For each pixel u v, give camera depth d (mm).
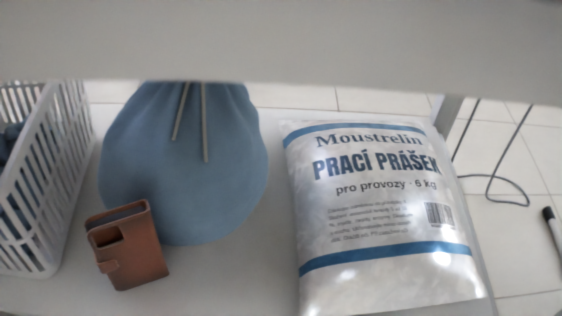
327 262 592
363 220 615
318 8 121
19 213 583
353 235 605
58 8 115
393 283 582
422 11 121
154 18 121
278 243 677
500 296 862
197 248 658
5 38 121
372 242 598
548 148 1221
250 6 120
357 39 129
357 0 119
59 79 136
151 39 127
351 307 576
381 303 581
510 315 829
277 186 756
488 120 1283
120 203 570
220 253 656
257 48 131
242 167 581
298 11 122
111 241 524
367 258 590
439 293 592
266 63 135
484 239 969
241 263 647
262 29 126
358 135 733
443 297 593
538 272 907
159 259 577
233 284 621
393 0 119
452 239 618
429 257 593
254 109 597
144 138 532
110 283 599
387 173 663
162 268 597
